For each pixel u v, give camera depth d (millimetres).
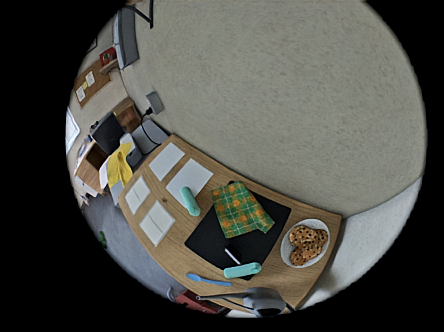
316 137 172
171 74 251
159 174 404
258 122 220
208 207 345
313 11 55
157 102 404
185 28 134
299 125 177
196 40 150
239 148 317
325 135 160
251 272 161
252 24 101
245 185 397
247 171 393
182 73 229
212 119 291
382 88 60
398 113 52
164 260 155
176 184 387
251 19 95
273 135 222
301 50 101
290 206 352
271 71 142
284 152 238
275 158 267
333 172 196
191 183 399
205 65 185
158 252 171
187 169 439
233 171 451
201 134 387
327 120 143
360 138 121
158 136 626
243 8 84
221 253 229
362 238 124
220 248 242
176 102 337
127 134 528
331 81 106
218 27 119
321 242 219
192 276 137
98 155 730
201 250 226
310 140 183
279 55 120
